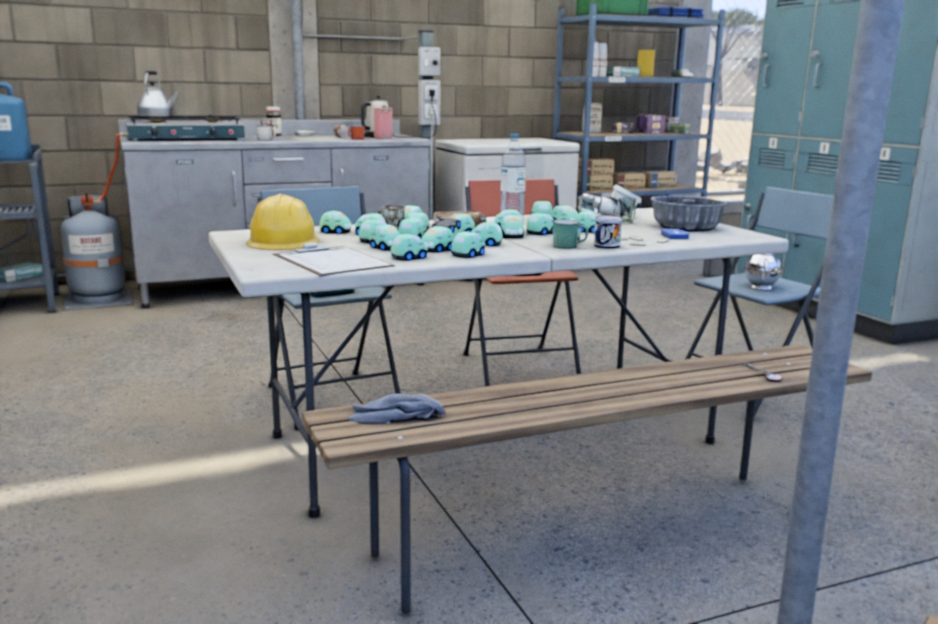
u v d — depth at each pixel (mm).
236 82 5190
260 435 3007
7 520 2424
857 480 2736
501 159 5192
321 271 2221
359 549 2289
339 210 3333
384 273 2267
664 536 2378
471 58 5734
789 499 2603
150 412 3201
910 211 3967
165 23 4962
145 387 3455
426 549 2293
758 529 2425
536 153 5287
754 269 3254
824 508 1503
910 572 2231
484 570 2200
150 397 3349
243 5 5095
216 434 3011
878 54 1287
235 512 2476
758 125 4830
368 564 2220
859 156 1330
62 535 2347
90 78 4881
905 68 3926
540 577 2173
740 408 3321
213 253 4654
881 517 2507
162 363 3745
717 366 2439
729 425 3154
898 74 3963
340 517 2454
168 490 2603
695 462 2843
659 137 5740
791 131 4602
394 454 1876
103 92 4925
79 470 2729
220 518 2442
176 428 3058
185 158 4471
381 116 4902
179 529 2381
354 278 2237
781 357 2527
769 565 2247
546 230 2817
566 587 2132
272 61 5239
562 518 2465
